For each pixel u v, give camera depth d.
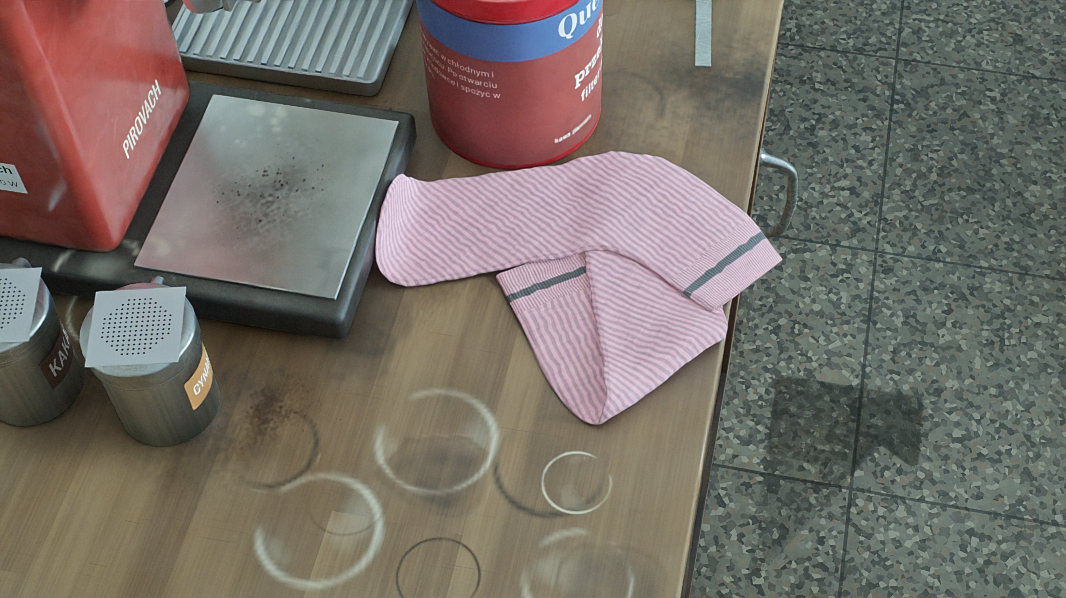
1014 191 2.218
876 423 1.991
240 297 0.975
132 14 0.950
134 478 0.943
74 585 0.901
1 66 0.845
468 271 1.026
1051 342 2.059
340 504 0.929
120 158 0.967
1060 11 2.437
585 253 1.029
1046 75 2.354
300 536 0.916
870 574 1.863
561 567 0.900
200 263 0.988
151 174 1.019
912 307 2.099
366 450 0.951
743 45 1.154
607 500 0.926
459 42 0.991
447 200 1.064
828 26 2.429
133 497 0.935
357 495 0.932
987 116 2.306
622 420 0.959
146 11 0.970
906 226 2.184
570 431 0.955
